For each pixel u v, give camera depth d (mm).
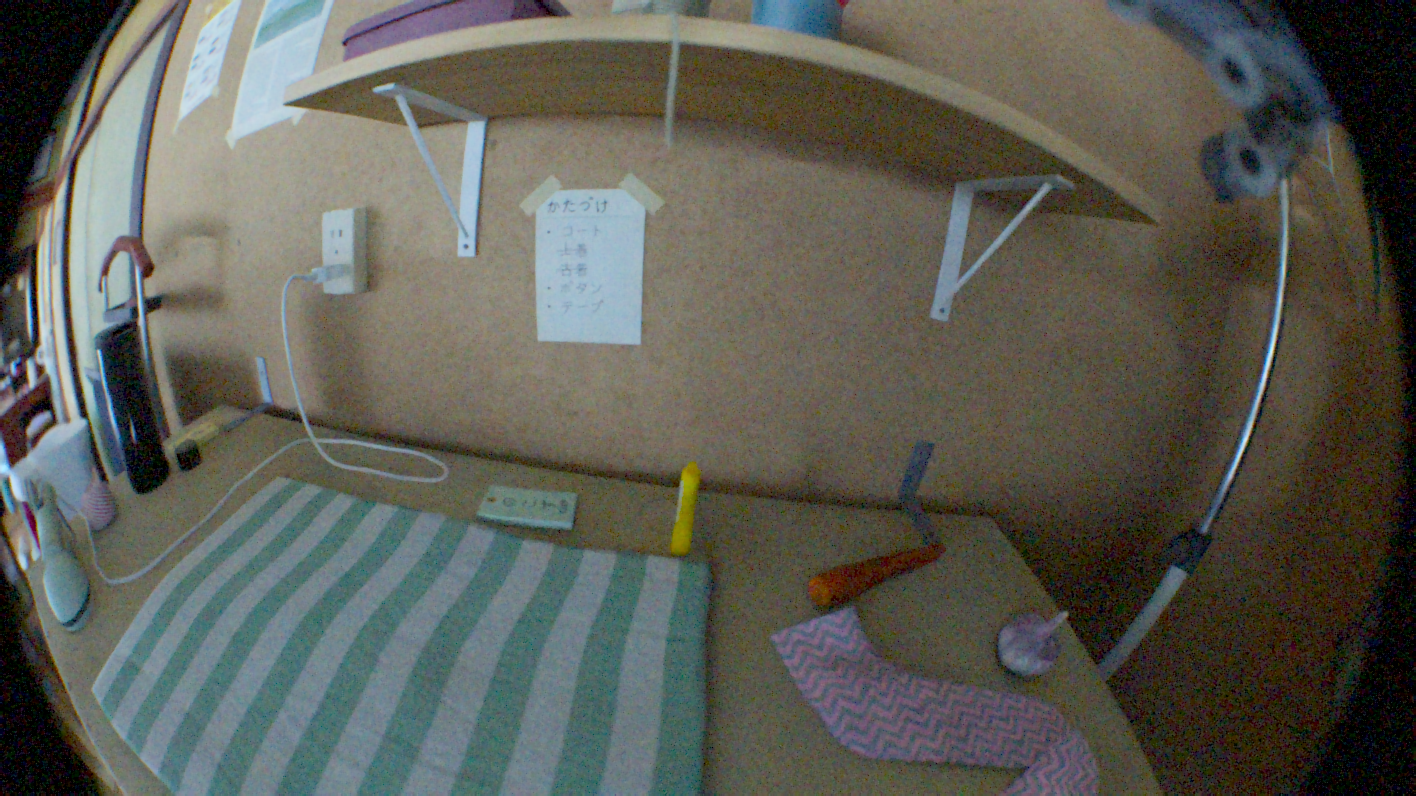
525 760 176
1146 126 271
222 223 345
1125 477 483
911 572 369
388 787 134
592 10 289
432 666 213
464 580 283
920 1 266
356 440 432
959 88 171
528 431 472
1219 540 351
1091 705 210
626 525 389
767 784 189
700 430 466
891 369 432
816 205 370
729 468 484
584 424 466
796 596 332
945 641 291
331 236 352
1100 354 409
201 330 413
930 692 237
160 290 372
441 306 414
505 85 241
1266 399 273
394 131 330
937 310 400
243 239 361
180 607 149
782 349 428
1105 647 561
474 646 235
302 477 347
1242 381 329
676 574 327
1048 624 240
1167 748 296
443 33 161
